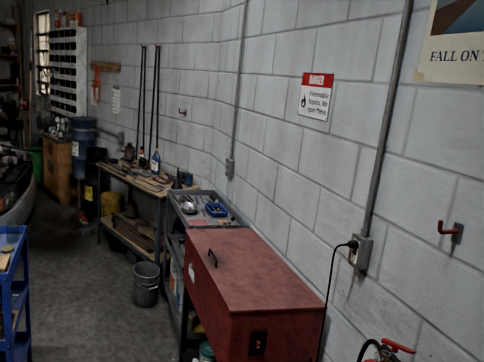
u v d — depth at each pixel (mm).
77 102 5078
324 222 1672
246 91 2523
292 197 1938
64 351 2613
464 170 1045
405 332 1239
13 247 1753
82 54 4979
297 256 1889
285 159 2010
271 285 1702
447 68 1094
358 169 1461
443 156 1108
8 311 1525
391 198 1299
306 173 1813
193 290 2068
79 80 5029
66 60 5266
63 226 4581
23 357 1942
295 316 1566
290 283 1728
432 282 1141
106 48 4590
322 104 1686
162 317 3030
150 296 3108
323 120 1678
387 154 1320
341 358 1554
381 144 1312
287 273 1814
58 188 5159
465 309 1041
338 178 1577
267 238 2212
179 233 3463
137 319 2987
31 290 3278
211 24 3113
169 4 3528
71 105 5245
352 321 1491
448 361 1090
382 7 1342
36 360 2521
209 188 3304
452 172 1082
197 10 3231
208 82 3213
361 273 1443
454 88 1077
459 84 1060
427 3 1161
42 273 3548
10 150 4385
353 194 1488
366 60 1419
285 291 1662
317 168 1725
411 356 1216
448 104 1093
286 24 2006
